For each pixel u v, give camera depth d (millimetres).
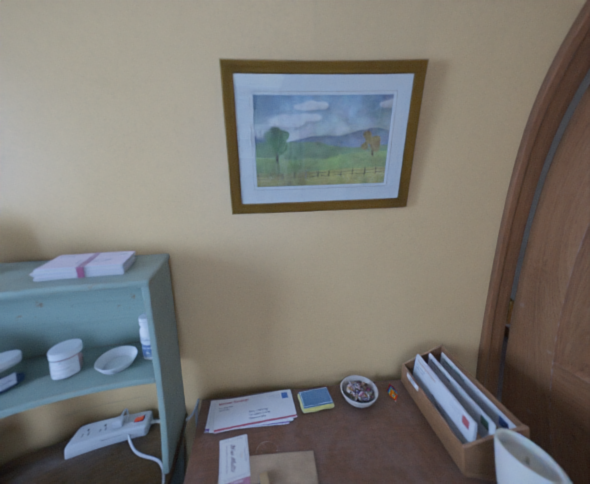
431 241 970
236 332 977
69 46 728
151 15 726
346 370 1069
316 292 972
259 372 1028
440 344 1085
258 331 985
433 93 846
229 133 783
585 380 929
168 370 817
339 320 1011
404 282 1000
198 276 909
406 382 1019
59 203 810
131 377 767
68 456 913
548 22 839
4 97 745
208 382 1014
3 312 834
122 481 840
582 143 875
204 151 815
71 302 847
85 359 842
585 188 867
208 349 981
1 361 761
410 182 908
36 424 973
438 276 1008
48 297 836
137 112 772
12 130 760
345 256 949
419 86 803
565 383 967
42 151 775
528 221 2387
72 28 722
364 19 777
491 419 853
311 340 1019
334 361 1053
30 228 820
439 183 919
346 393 990
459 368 950
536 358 1017
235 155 806
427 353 1031
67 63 735
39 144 771
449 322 1063
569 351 947
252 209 858
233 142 794
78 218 825
